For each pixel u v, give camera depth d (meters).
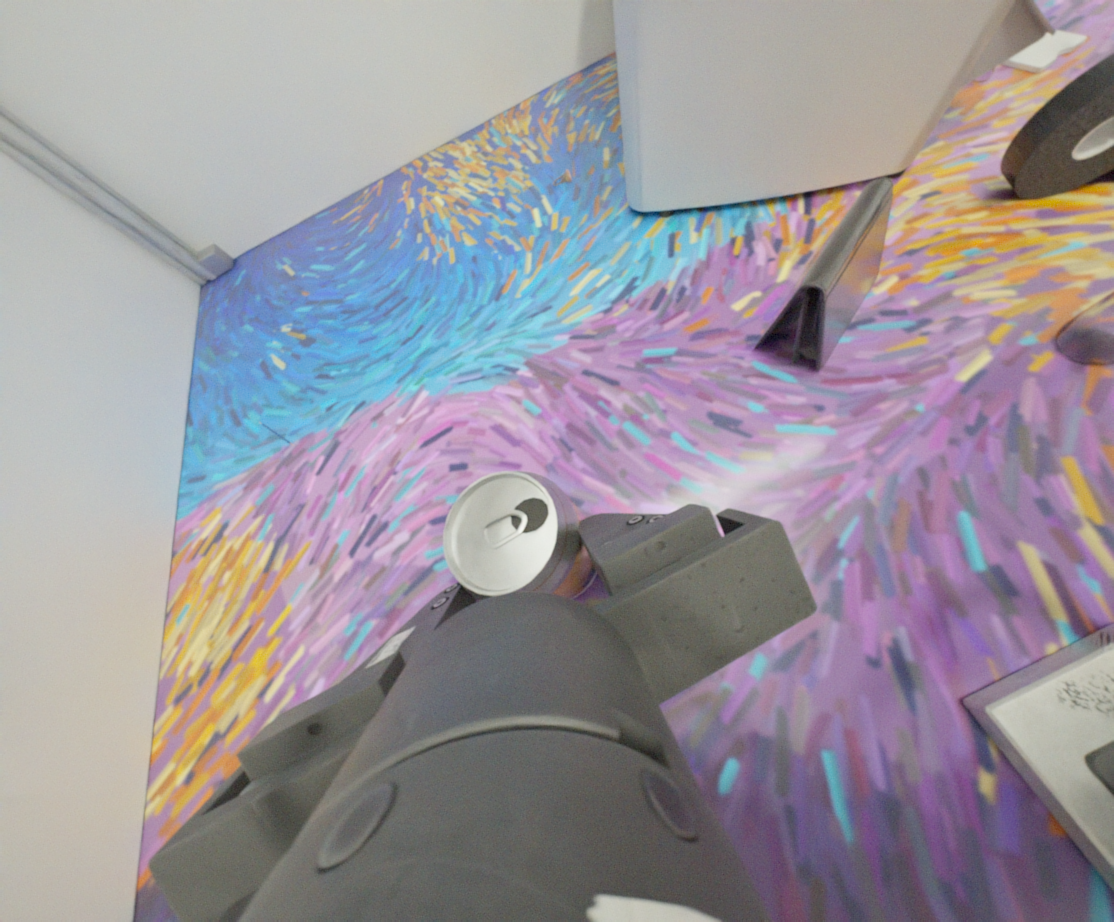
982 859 0.158
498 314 0.359
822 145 0.288
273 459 0.349
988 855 0.158
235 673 0.270
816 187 0.318
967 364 0.241
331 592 0.279
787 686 0.196
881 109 0.265
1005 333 0.243
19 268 0.325
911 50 0.236
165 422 0.380
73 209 0.397
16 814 0.202
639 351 0.304
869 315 0.270
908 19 0.223
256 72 0.401
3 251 0.320
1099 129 0.249
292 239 0.512
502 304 0.364
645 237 0.356
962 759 0.171
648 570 0.088
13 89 0.348
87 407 0.323
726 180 0.318
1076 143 0.243
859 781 0.175
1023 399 0.225
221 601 0.298
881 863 0.164
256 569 0.303
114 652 0.267
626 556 0.087
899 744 0.177
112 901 0.217
